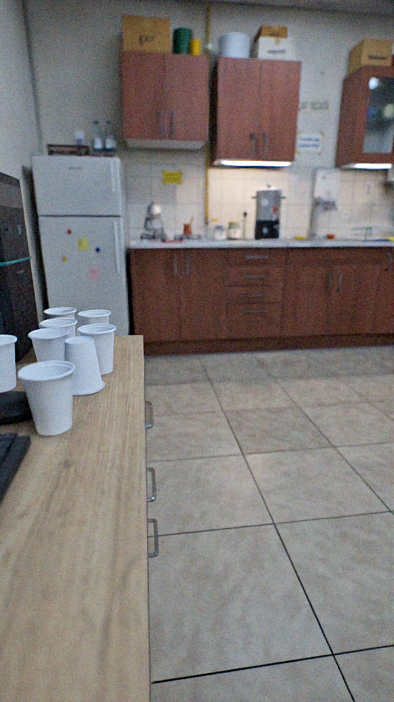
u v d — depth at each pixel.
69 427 0.524
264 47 2.806
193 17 2.908
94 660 0.245
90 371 0.634
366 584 1.143
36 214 2.836
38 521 0.361
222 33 2.965
